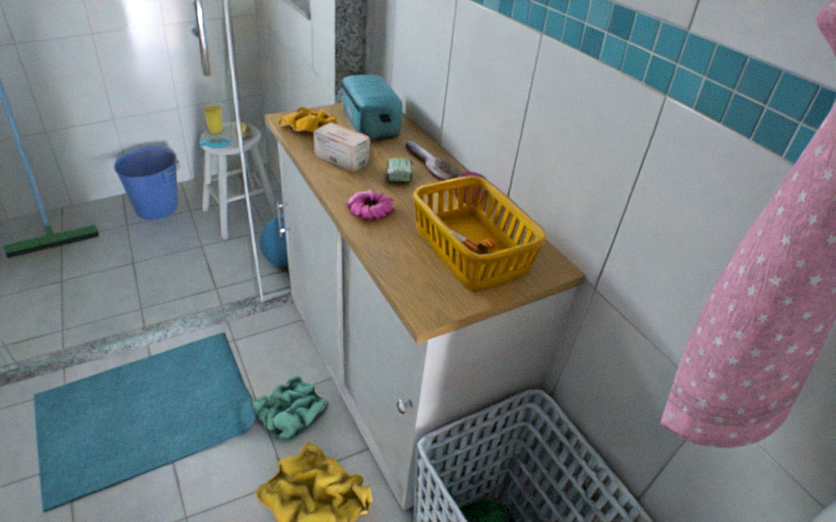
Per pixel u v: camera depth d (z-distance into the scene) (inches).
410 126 58.72
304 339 76.27
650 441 38.55
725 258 29.46
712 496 34.10
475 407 46.58
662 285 34.26
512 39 41.29
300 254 65.68
